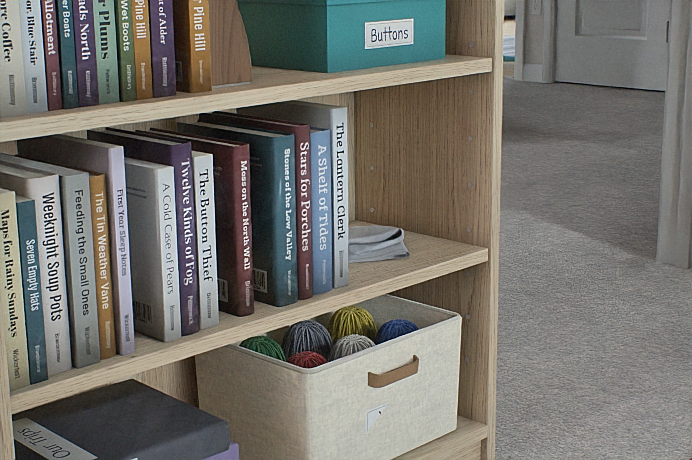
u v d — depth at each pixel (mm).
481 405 1718
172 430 1362
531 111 5212
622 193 3575
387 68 1482
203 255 1311
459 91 1643
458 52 1632
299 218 1406
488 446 1726
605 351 2239
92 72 1180
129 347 1252
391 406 1578
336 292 1460
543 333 2343
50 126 1125
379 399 1558
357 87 1416
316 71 1450
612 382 2085
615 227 3169
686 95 2696
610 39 5887
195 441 1352
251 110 1524
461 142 1657
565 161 4079
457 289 1710
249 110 1526
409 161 1730
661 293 2591
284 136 1363
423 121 1698
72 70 1162
